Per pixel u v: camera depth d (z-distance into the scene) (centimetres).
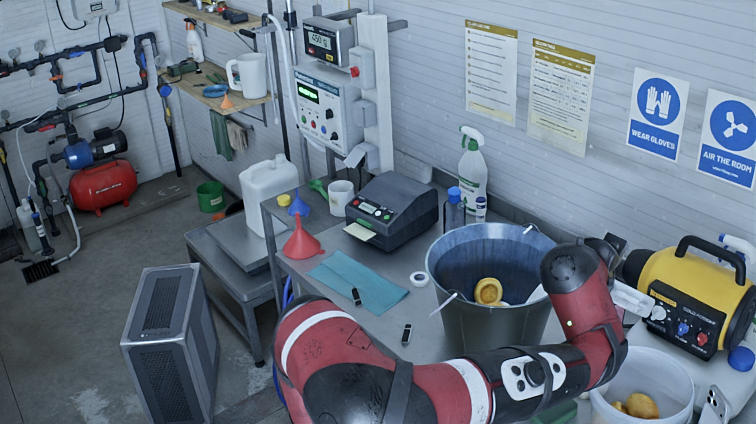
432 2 199.2
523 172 192.5
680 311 120.6
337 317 71.6
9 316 290.6
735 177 138.6
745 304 115.1
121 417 236.4
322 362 65.7
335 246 189.2
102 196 361.3
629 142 159.0
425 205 191.0
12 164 350.2
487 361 71.7
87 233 358.8
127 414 238.0
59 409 238.1
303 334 69.5
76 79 362.4
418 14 206.2
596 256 92.8
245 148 355.4
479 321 131.3
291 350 69.4
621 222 169.3
